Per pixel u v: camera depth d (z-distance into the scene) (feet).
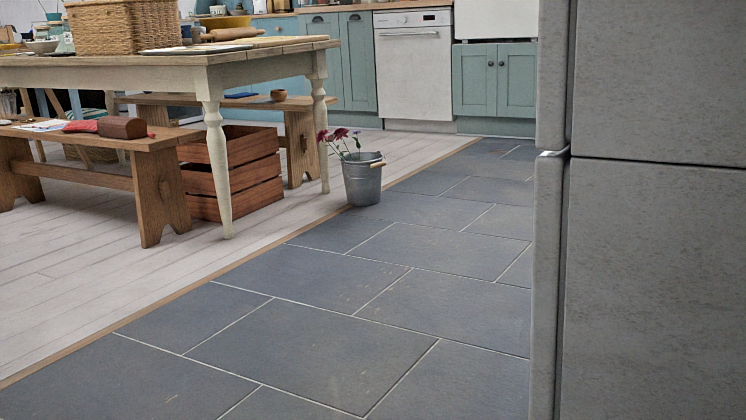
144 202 8.168
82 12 8.480
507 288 6.545
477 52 13.261
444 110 14.093
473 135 14.091
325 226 8.747
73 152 13.858
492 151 12.519
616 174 3.389
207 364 5.461
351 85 15.208
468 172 11.092
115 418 4.779
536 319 3.905
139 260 7.903
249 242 8.303
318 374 5.198
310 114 10.843
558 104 3.446
